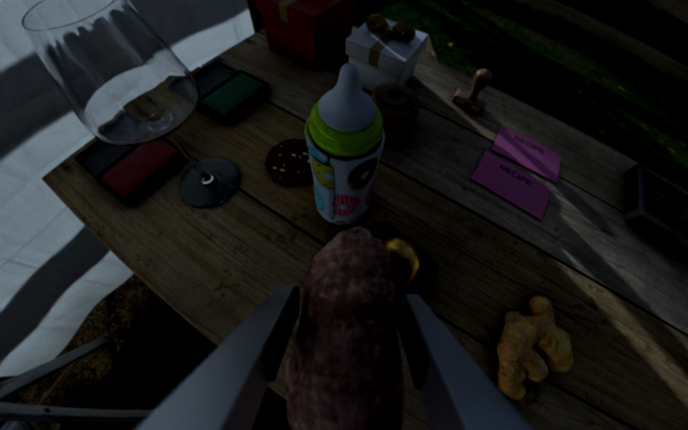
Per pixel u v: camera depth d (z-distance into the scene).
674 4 1.782
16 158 0.471
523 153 0.423
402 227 0.338
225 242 0.304
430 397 0.058
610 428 0.241
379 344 0.073
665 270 0.344
